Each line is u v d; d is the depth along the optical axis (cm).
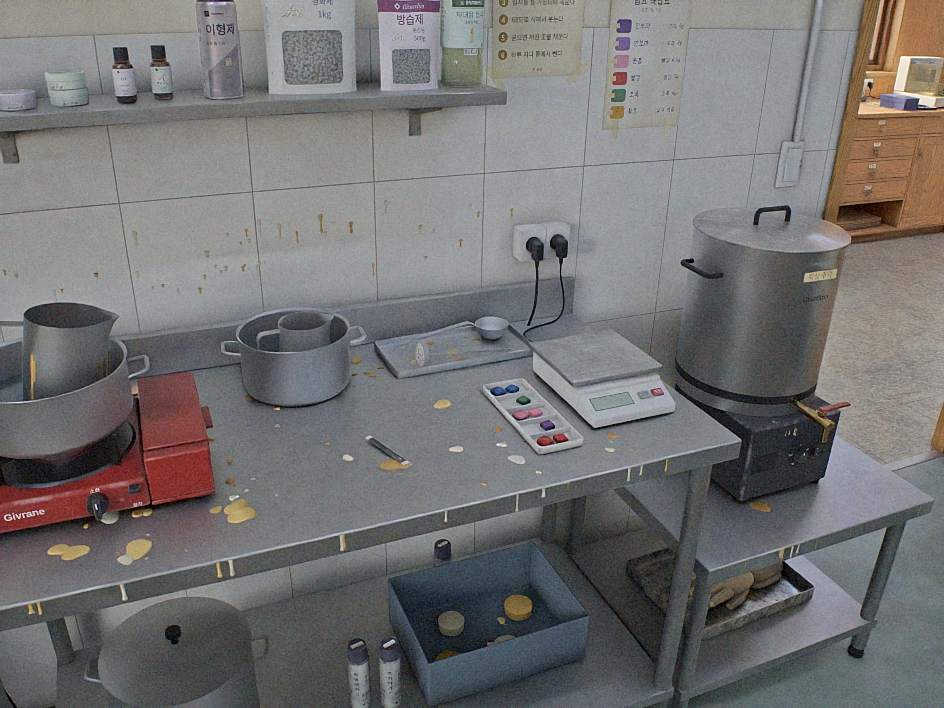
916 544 252.5
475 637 187.6
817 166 213.3
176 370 164.5
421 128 167.5
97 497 116.7
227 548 115.4
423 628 189.9
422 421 149.1
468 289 187.6
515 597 196.3
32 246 147.8
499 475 133.7
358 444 141.5
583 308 202.6
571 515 222.2
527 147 178.6
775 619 204.2
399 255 177.4
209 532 118.6
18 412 110.8
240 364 168.9
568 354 159.9
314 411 151.7
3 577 108.3
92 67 139.6
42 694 187.8
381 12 143.3
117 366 131.2
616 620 193.8
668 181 196.8
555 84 175.0
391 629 189.9
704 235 174.0
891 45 568.2
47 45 135.5
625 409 149.3
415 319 181.1
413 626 190.4
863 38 200.2
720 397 181.0
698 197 202.3
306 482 130.7
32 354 115.8
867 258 514.9
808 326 171.3
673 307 213.9
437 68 151.7
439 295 181.8
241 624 159.6
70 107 128.4
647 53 180.2
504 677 174.5
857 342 394.3
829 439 185.3
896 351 385.6
